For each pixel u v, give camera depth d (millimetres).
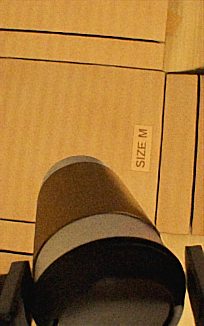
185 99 496
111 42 509
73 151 490
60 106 499
